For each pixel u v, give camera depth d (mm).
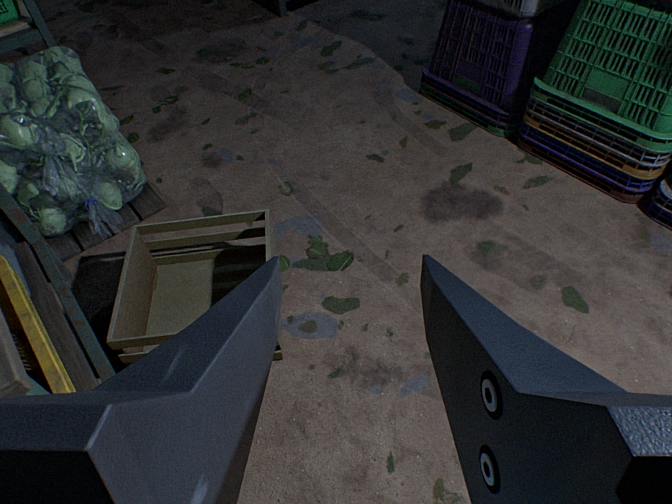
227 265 1421
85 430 51
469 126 1781
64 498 54
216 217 1312
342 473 1027
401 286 1334
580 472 56
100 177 1482
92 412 53
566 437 59
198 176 1707
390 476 1016
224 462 90
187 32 2467
